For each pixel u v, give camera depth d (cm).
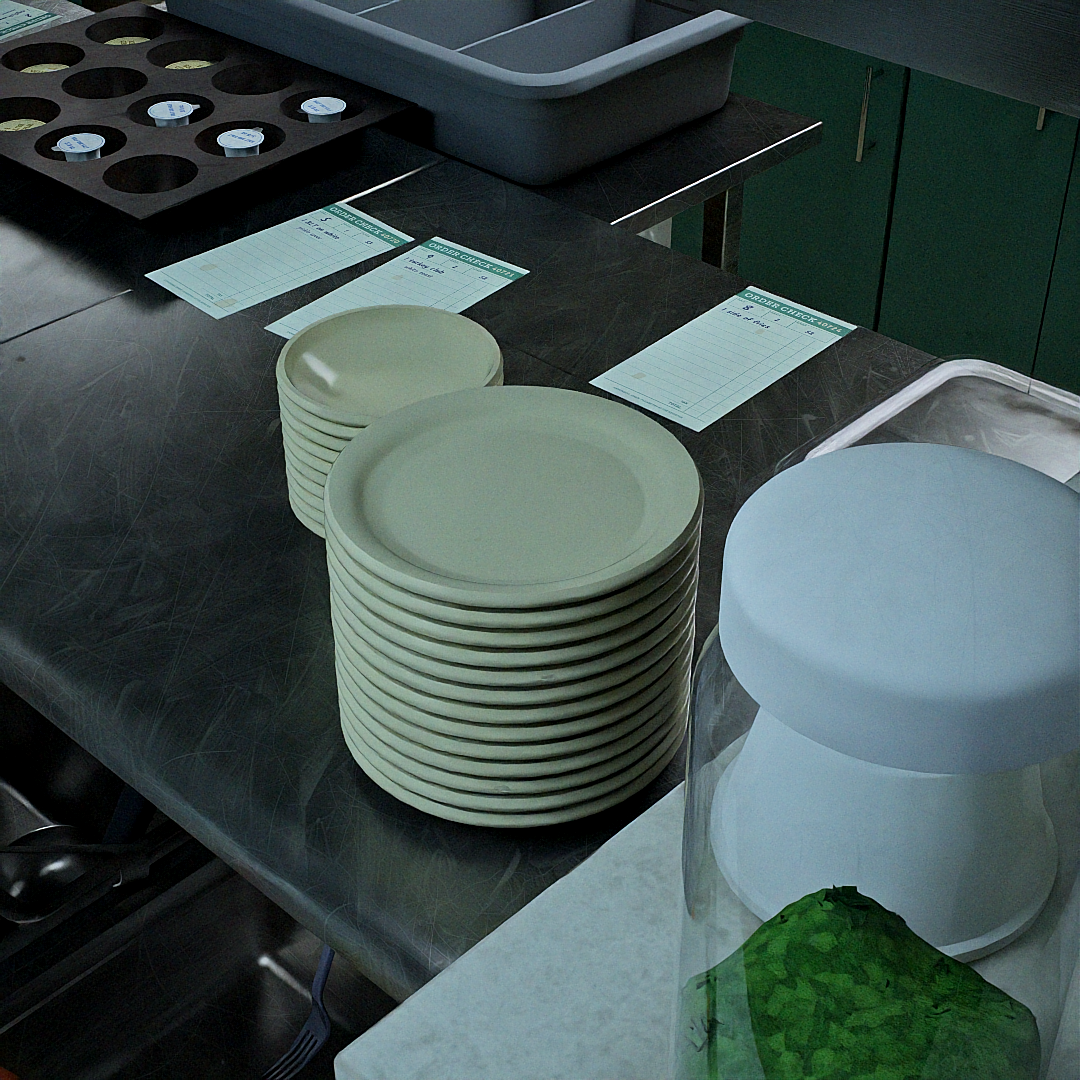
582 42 151.1
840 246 324.2
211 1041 122.1
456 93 136.8
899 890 37.9
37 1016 114.6
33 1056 115.5
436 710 73.6
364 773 81.8
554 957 38.8
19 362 112.1
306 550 95.8
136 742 84.5
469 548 73.8
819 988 31.5
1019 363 307.7
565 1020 37.5
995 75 70.3
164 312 117.4
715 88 147.4
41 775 145.0
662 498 76.2
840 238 323.4
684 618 76.5
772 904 39.4
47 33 150.1
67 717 87.8
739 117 148.8
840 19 74.3
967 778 36.9
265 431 105.5
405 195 131.9
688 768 82.0
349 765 82.2
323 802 80.2
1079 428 105.7
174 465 102.6
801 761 38.0
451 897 75.6
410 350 95.1
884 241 317.2
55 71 143.2
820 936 32.1
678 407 107.6
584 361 112.2
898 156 308.5
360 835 78.6
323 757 82.6
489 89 131.6
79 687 87.3
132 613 91.4
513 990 38.1
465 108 137.5
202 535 97.0
